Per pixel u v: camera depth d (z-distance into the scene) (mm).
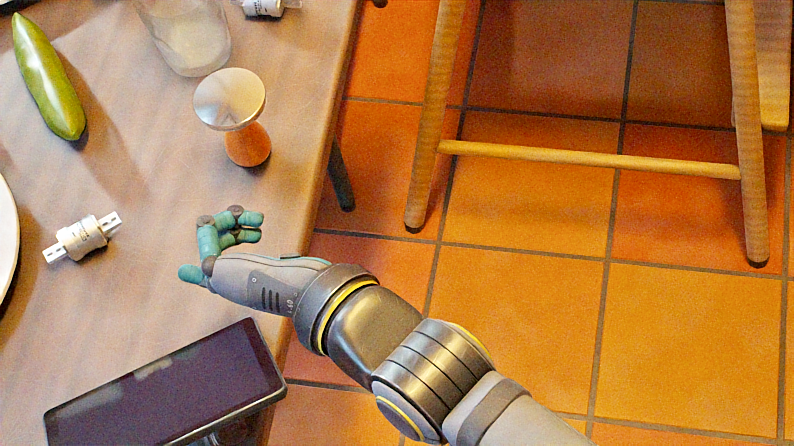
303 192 1038
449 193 1904
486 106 1977
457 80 2009
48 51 1105
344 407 1741
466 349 759
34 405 964
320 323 796
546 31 2041
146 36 1143
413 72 2027
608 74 1984
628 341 1747
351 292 804
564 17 2052
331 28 1125
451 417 744
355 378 802
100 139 1089
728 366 1712
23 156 1088
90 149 1084
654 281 1790
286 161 1056
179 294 1001
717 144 1896
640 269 1802
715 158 1884
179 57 1126
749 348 1723
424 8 2093
